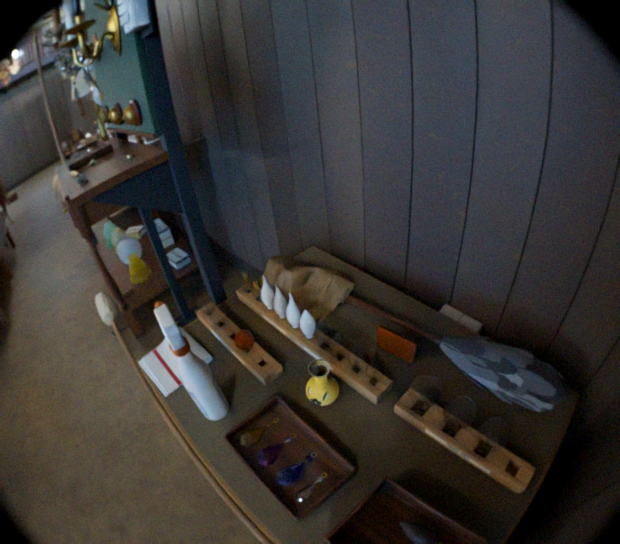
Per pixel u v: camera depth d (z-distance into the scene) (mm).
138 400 1283
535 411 566
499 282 716
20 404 1235
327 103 816
